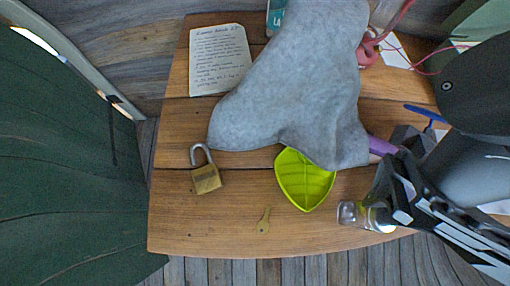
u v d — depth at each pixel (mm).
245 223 296
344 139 324
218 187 304
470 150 96
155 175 323
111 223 580
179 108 371
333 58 226
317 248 280
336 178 321
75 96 584
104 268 427
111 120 855
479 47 67
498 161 88
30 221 293
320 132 301
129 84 830
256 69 255
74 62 566
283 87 269
